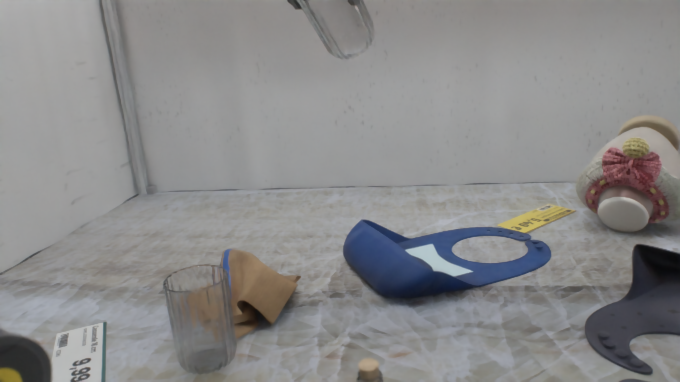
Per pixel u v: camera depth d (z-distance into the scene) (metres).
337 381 0.540
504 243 0.839
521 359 0.552
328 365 0.567
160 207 1.158
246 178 1.234
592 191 0.852
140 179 1.260
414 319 0.643
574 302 0.653
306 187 1.220
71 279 0.829
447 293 0.698
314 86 1.150
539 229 0.883
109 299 0.754
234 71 1.164
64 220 1.021
